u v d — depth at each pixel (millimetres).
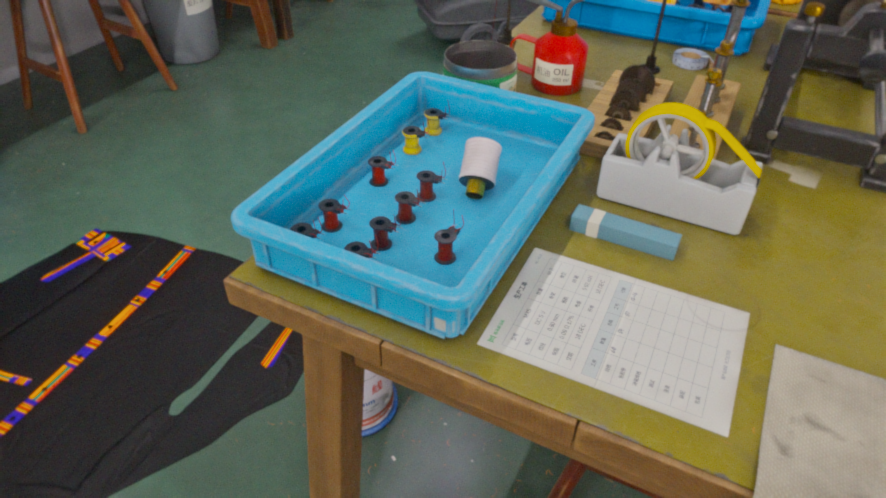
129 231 1855
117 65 2655
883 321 590
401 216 675
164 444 1312
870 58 593
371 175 747
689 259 655
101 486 1241
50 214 1915
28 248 1793
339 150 713
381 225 629
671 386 530
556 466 1286
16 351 1498
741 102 921
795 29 699
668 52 1056
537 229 691
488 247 565
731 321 587
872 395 524
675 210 697
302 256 570
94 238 1817
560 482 1135
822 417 507
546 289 618
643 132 813
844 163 755
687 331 577
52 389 1418
